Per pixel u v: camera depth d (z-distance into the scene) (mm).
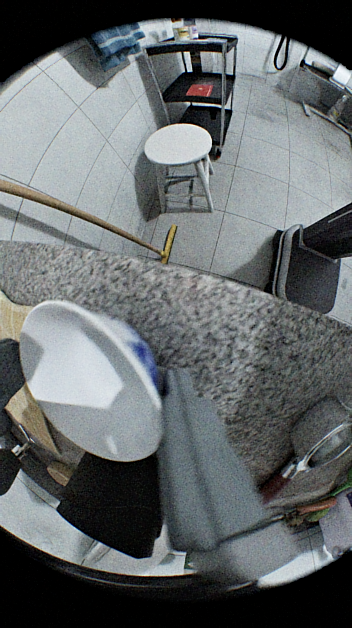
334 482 108
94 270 102
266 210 855
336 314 875
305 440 77
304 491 116
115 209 617
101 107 216
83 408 81
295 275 668
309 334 89
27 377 60
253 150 779
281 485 89
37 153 169
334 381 90
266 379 97
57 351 79
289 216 836
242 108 679
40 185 240
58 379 78
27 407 143
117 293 101
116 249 752
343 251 473
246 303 92
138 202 776
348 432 69
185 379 62
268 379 97
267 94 555
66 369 85
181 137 455
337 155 615
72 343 88
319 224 473
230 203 881
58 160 243
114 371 98
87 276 103
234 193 865
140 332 103
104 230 606
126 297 101
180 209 926
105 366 98
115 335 50
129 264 98
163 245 973
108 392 97
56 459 173
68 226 411
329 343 87
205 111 639
